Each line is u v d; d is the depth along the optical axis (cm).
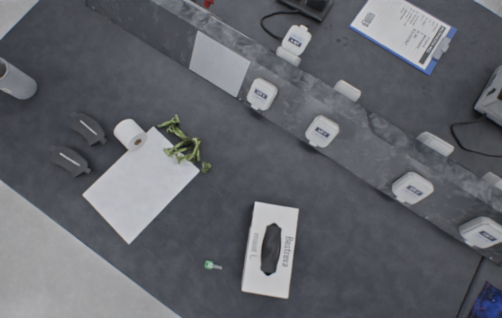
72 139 71.5
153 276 64.4
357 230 67.6
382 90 76.1
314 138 67.0
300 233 67.2
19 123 72.3
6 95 74.0
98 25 79.3
